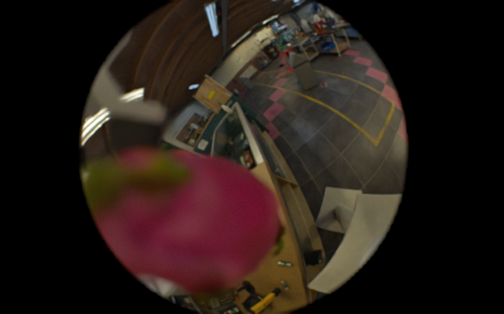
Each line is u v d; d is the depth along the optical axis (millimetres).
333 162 724
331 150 786
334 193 583
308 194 837
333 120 832
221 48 2474
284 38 2493
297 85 1629
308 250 276
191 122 3899
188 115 4076
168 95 1921
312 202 753
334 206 518
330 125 863
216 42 1689
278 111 1856
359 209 63
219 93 1931
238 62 4324
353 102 538
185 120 3617
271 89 2501
